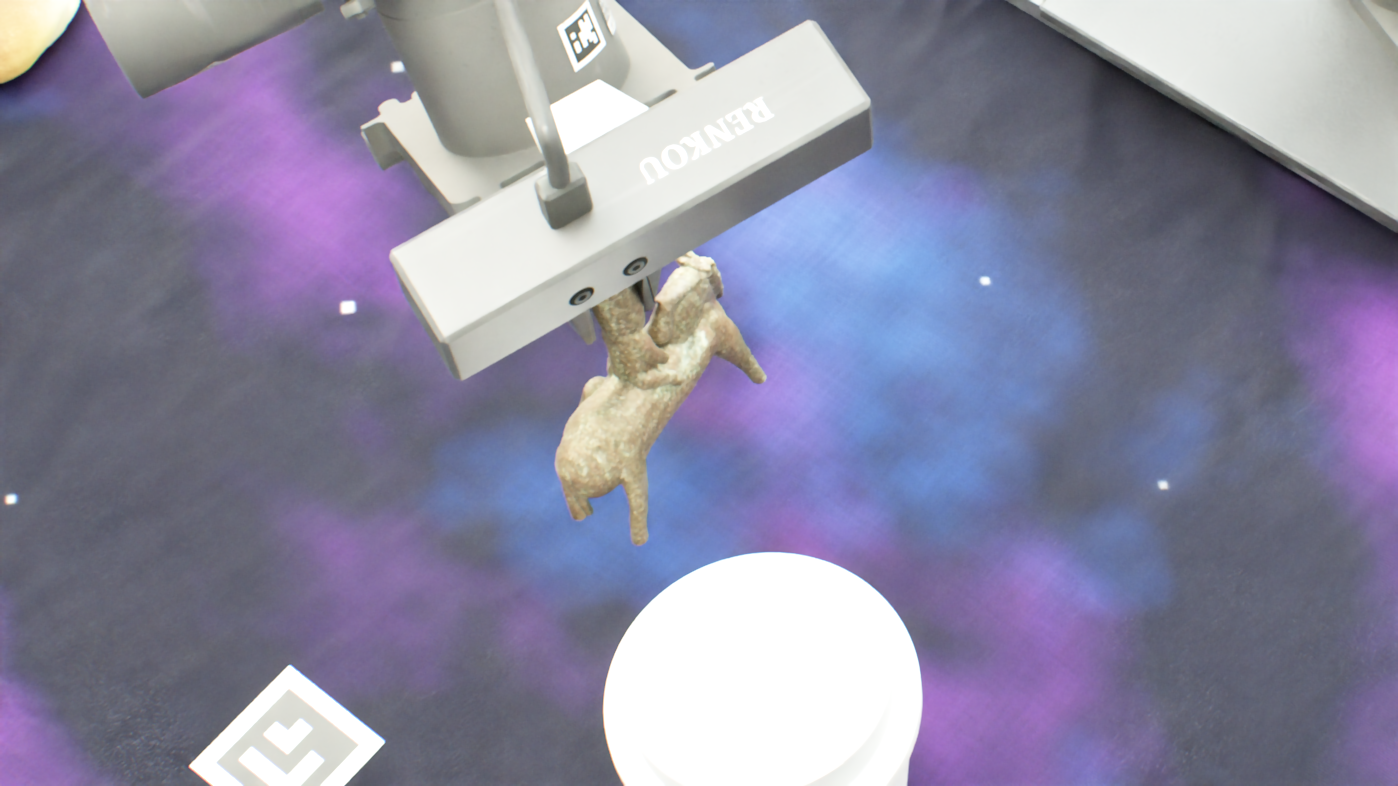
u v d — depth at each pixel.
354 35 1.204
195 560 1.083
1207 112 1.131
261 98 1.189
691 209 0.831
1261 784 1.025
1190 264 1.135
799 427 1.104
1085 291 1.130
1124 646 1.054
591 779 1.034
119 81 1.195
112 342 1.132
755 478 1.093
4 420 1.116
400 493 1.094
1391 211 1.102
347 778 1.037
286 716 1.050
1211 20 1.149
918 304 1.130
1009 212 1.150
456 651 1.061
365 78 1.193
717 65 1.191
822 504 1.087
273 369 1.124
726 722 0.923
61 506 1.096
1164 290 1.130
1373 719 1.037
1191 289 1.130
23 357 1.130
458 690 1.053
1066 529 1.078
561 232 0.825
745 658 0.940
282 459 1.103
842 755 0.911
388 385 1.118
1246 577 1.066
